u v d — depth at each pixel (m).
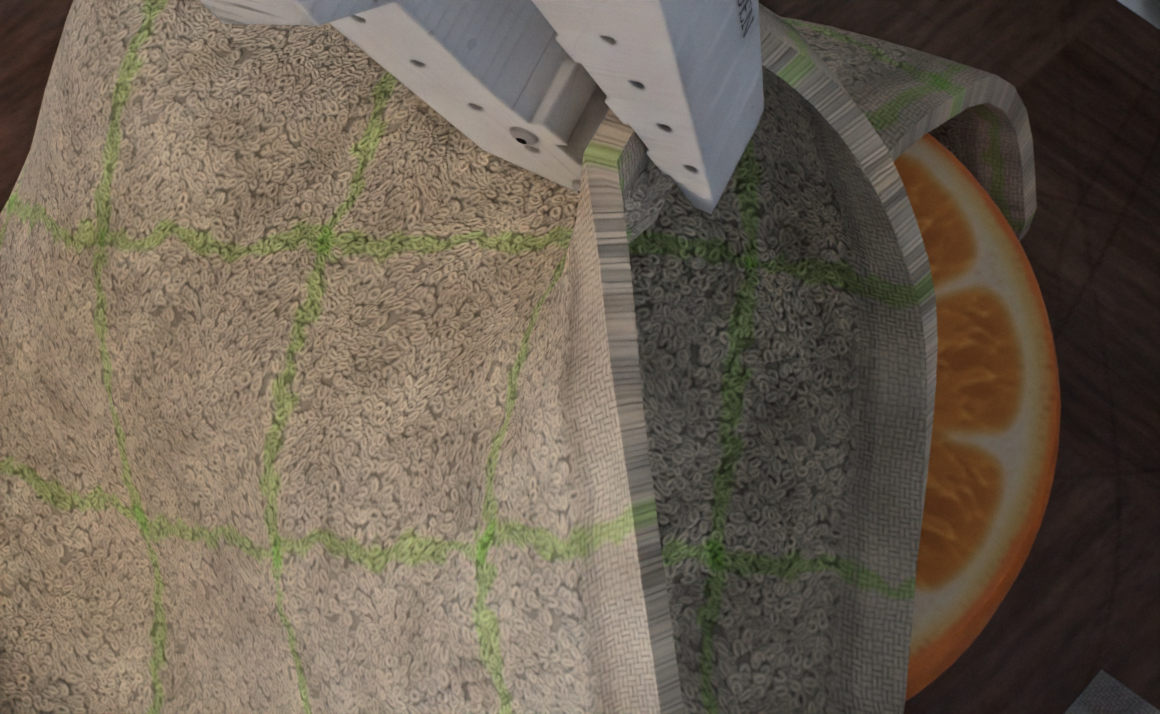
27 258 0.492
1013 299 0.467
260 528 0.444
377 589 0.427
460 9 0.395
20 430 0.500
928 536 0.456
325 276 0.442
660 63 0.372
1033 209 0.495
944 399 0.462
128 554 0.484
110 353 0.469
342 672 0.435
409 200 0.440
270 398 0.441
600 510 0.395
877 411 0.442
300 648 0.442
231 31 0.464
